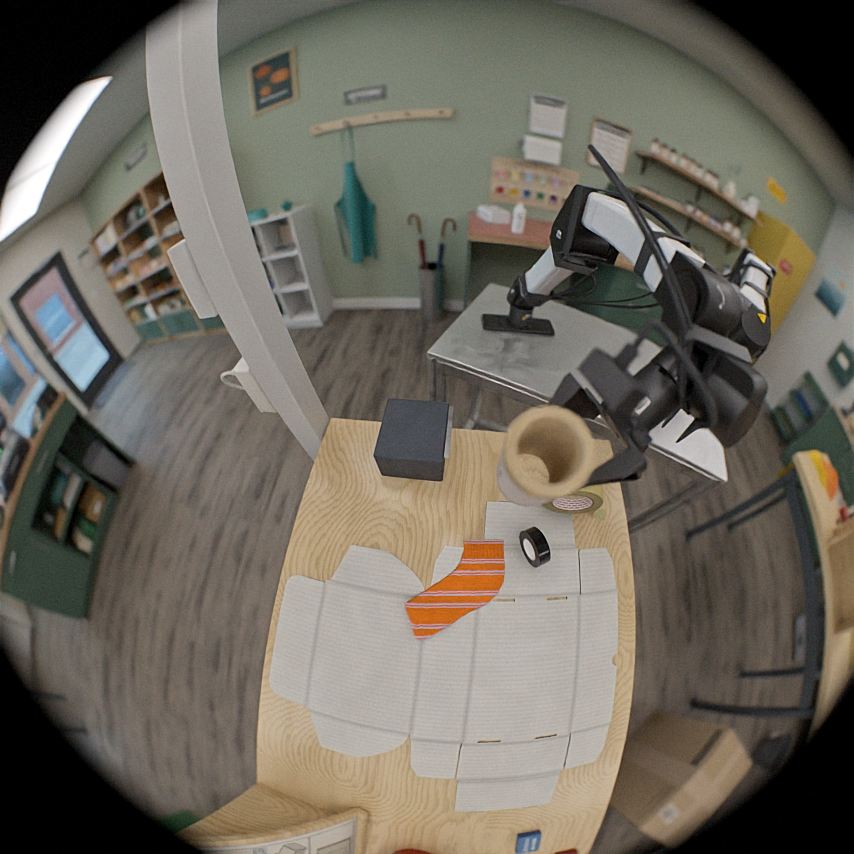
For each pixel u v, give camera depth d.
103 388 1.973
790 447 1.160
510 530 0.409
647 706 0.564
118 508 1.099
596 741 0.172
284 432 1.558
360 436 0.522
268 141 1.077
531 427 0.207
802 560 0.301
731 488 1.226
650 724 0.466
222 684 0.640
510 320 0.676
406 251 1.934
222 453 1.453
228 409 1.677
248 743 0.453
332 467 0.480
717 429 0.149
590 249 0.326
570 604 0.330
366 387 1.774
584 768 0.140
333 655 0.286
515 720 0.223
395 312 2.329
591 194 0.245
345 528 0.413
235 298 0.258
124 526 1.032
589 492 0.344
